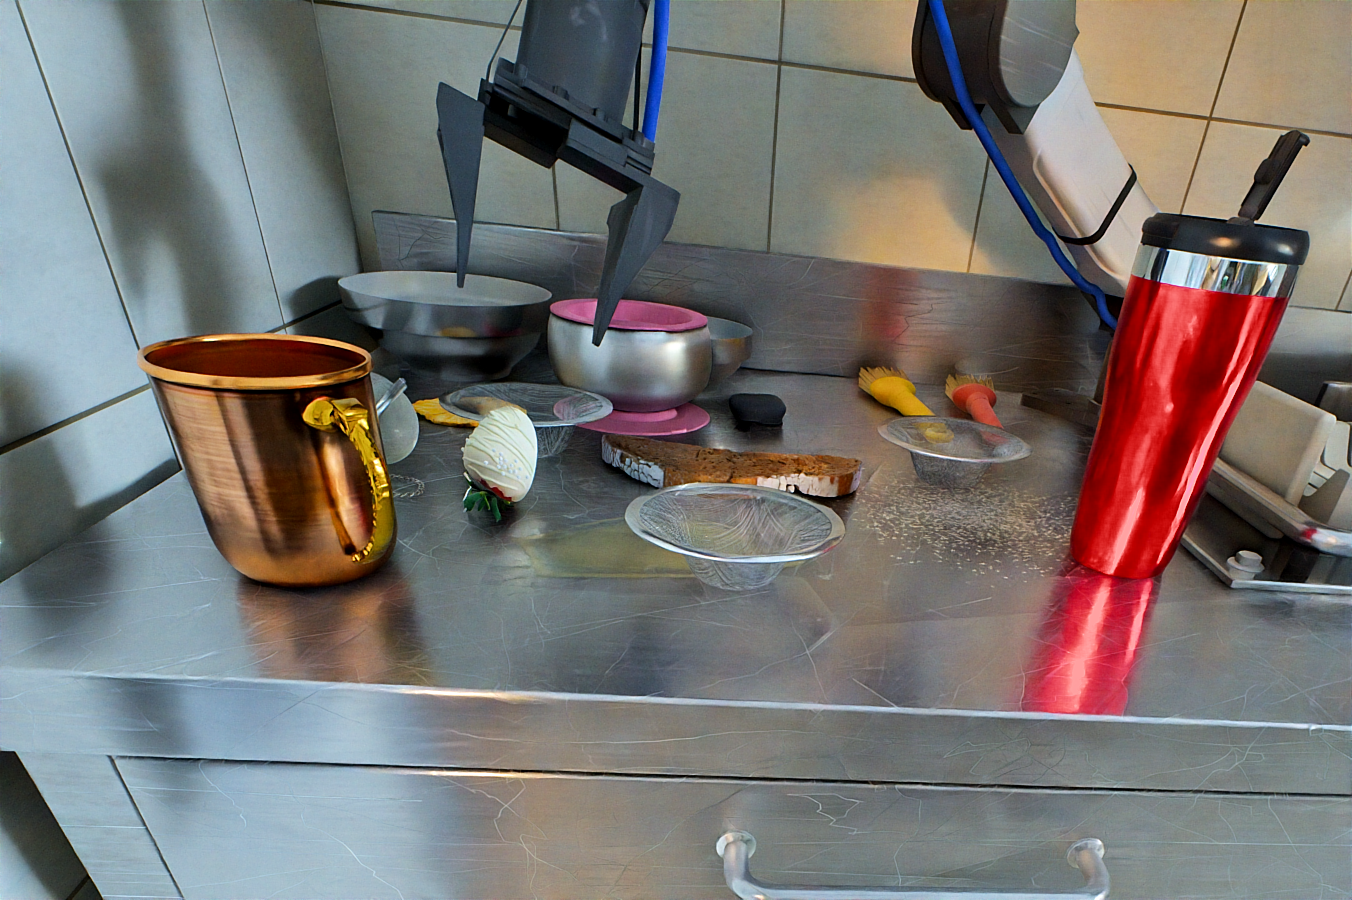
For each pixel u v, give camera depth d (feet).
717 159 2.577
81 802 1.282
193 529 1.432
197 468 1.165
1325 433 1.748
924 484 2.033
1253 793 1.385
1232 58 2.531
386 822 1.273
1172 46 2.502
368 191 2.556
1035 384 2.958
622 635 1.288
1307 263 2.882
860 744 1.229
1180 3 2.445
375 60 2.378
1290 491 1.822
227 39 1.905
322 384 1.134
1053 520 1.913
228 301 1.934
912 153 2.607
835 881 1.425
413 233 2.549
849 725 1.206
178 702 1.101
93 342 1.516
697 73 2.451
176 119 1.733
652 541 1.315
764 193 2.638
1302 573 1.718
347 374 1.162
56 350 1.431
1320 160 2.705
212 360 1.253
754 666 1.253
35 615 1.162
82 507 1.498
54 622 1.153
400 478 1.709
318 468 1.187
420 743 1.169
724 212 2.660
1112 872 1.465
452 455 1.865
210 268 1.862
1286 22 2.491
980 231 2.747
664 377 2.062
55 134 1.418
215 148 1.870
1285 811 1.408
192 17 1.777
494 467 1.566
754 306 2.741
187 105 1.768
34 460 1.389
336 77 2.393
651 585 1.439
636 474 1.830
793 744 1.219
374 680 1.121
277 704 1.114
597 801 1.280
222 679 1.090
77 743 1.127
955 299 2.776
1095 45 2.486
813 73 2.472
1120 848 1.430
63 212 1.440
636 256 1.496
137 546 1.360
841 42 2.435
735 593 1.446
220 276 1.900
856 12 2.399
